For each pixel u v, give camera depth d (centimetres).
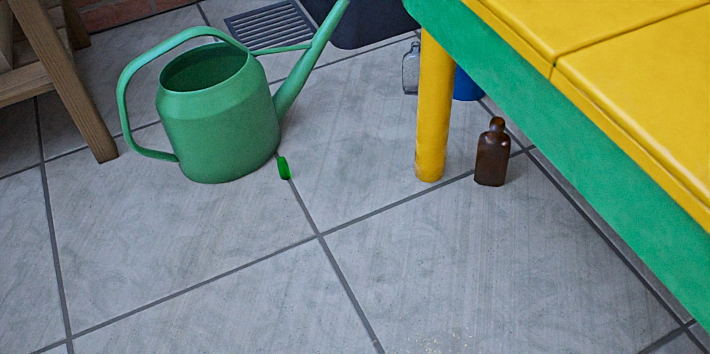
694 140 45.6
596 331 92.7
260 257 104.1
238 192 113.9
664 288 97.3
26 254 105.5
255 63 107.8
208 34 99.7
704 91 49.5
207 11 156.1
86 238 107.6
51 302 98.7
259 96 108.3
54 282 101.3
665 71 51.3
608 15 57.2
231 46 109.8
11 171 119.4
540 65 55.6
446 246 104.5
